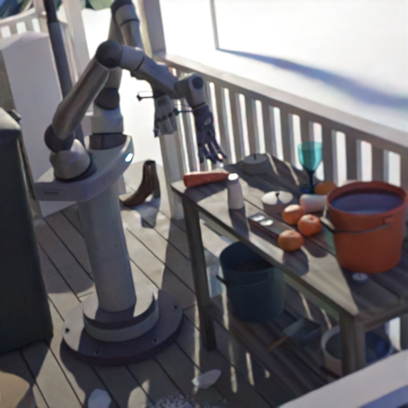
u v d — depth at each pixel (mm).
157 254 3664
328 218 2172
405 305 1847
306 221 2085
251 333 2569
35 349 3112
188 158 3614
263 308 2577
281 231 2150
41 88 4074
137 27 2535
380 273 1861
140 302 3031
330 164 2453
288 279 2990
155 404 2655
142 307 2994
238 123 2994
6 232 2862
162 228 3912
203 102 2361
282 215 2244
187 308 3184
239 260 2730
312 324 2514
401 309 1847
